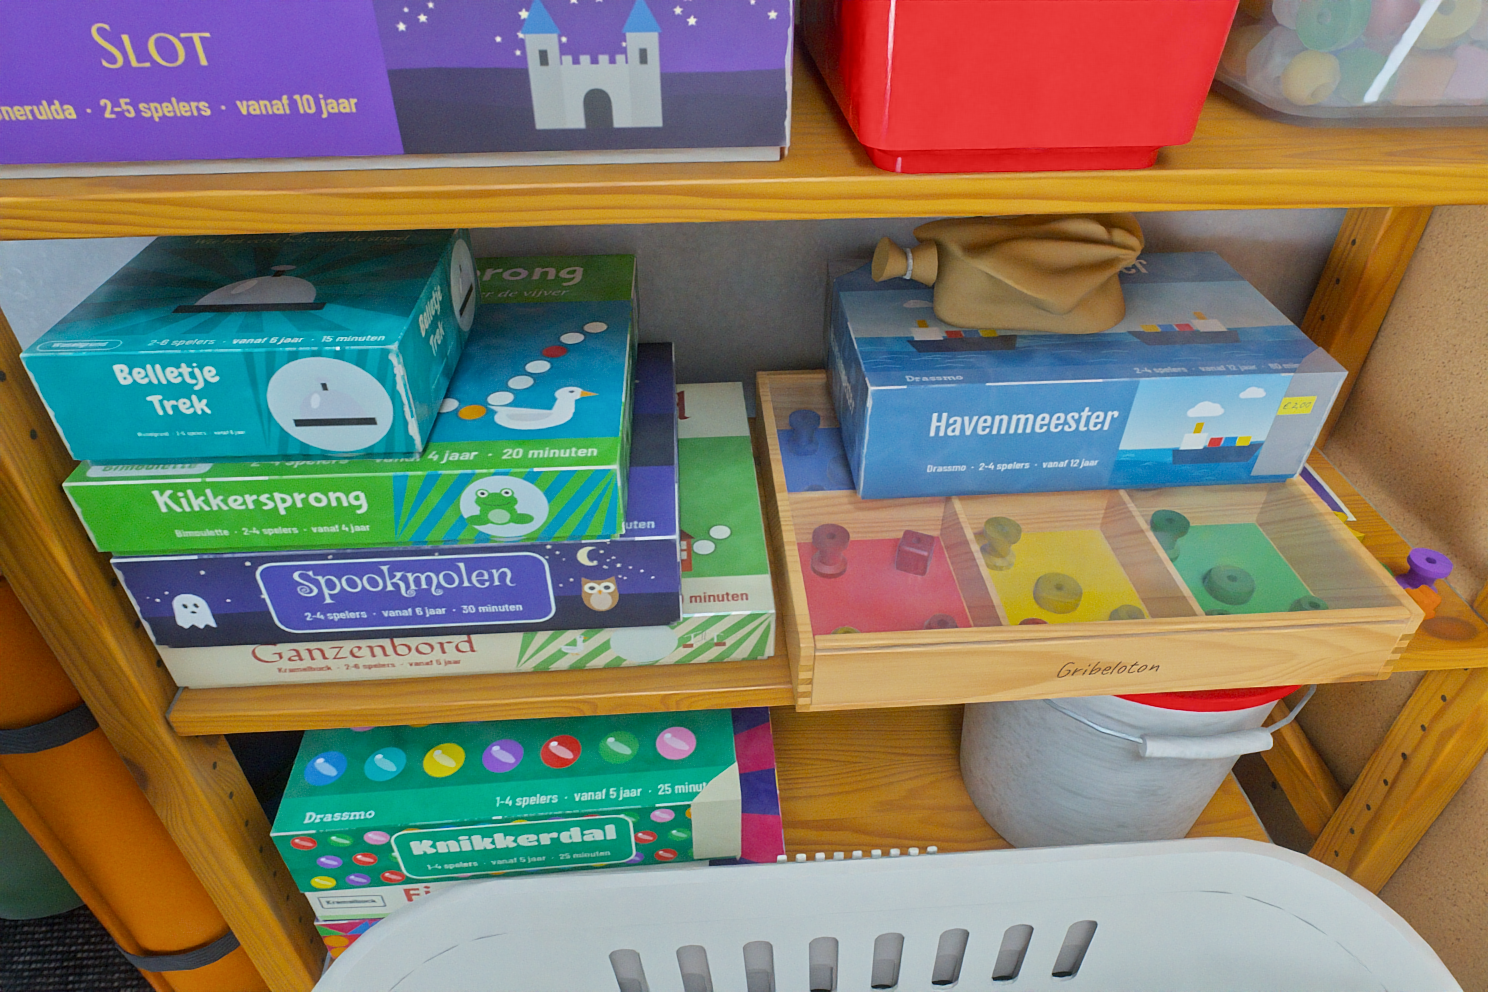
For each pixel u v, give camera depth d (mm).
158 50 348
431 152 378
